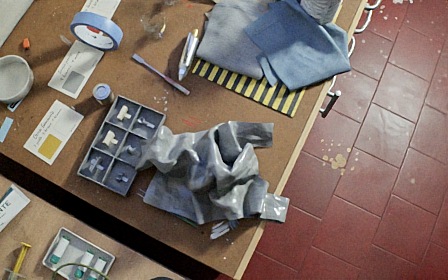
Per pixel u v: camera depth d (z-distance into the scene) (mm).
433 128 1679
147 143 767
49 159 775
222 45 825
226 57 822
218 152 708
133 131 791
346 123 1677
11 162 1070
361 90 1718
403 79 1736
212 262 732
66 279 737
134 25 855
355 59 1756
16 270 726
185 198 757
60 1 870
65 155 779
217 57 820
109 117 796
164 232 744
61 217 767
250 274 1515
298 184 1607
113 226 1552
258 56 814
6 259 743
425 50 1777
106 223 1554
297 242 1548
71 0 871
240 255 736
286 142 793
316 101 817
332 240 1552
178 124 799
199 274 1512
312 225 1566
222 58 820
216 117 804
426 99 1713
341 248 1544
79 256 747
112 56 835
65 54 836
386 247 1547
